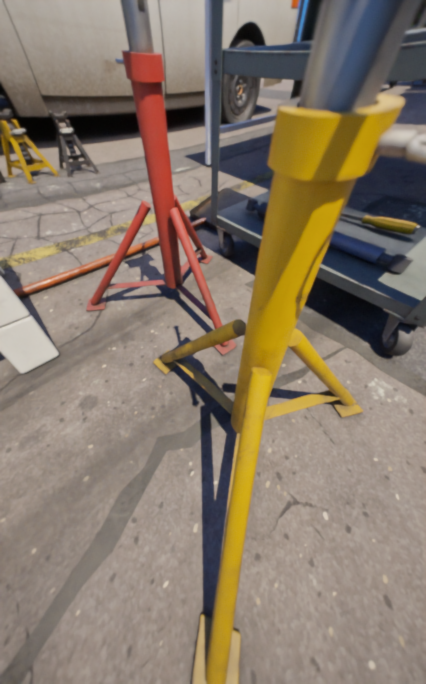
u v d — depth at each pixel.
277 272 0.231
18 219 1.313
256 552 0.468
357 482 0.540
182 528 0.485
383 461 0.569
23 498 0.523
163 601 0.435
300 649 0.414
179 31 2.255
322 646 0.416
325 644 0.418
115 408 0.635
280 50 0.650
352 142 0.155
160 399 0.650
